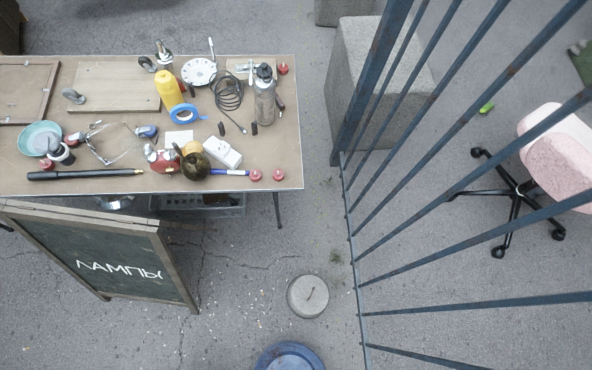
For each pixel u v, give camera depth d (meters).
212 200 1.816
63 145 1.080
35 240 1.089
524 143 0.532
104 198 1.801
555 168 1.241
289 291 1.598
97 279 1.374
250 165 1.149
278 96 1.244
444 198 0.767
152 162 1.018
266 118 1.170
